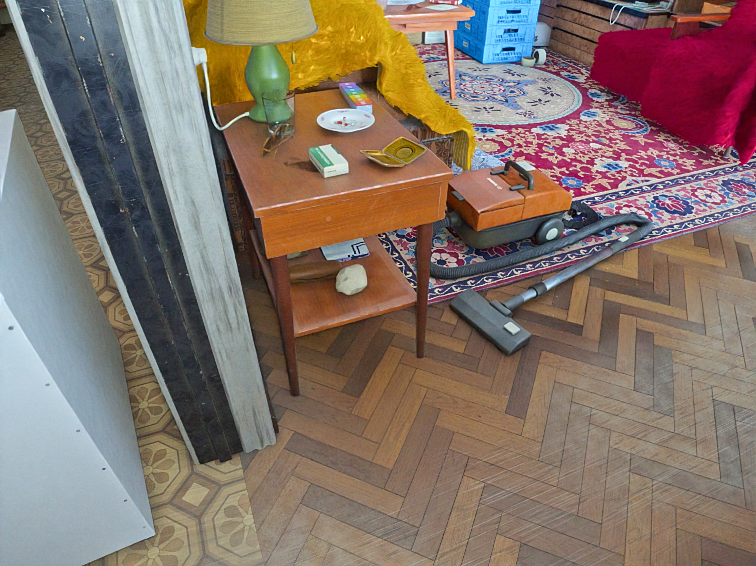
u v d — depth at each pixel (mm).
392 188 1002
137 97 640
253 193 959
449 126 1670
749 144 2183
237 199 1590
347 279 1278
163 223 760
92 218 717
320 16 1400
